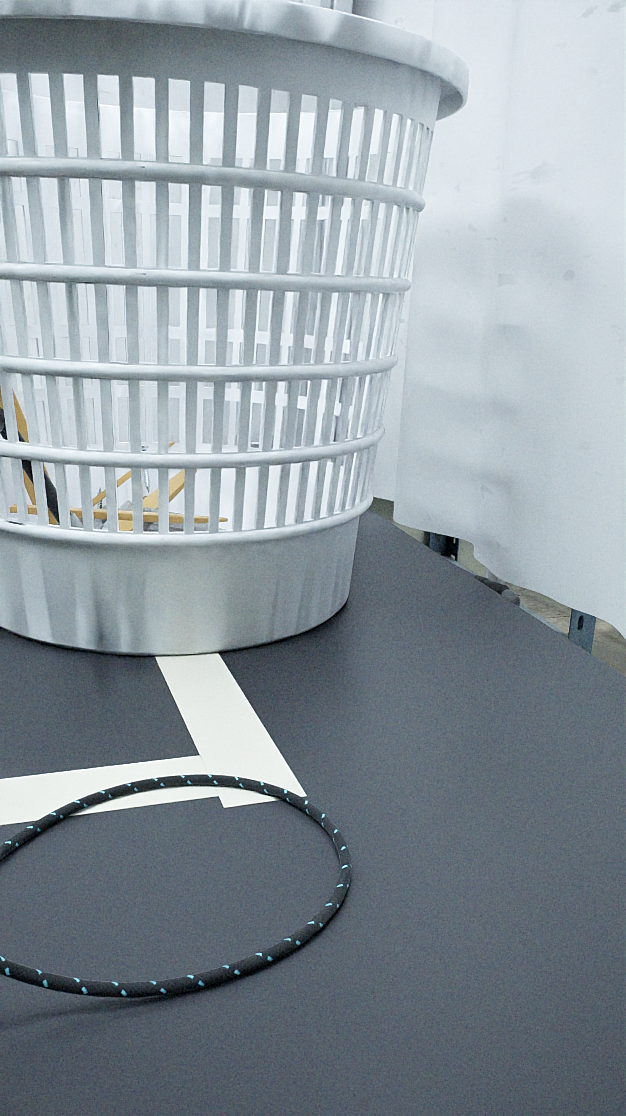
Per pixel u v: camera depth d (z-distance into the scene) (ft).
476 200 2.017
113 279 1.238
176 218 2.586
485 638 1.615
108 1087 0.705
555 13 1.666
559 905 0.933
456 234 2.067
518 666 1.504
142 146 1.974
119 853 0.985
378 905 0.921
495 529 1.960
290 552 1.504
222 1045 0.748
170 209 2.006
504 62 1.898
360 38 1.188
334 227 1.319
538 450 1.814
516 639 1.616
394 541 2.175
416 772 1.170
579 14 1.615
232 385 2.064
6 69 1.166
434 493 2.240
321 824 1.042
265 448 1.389
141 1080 0.713
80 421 1.325
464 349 2.110
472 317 2.080
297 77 1.205
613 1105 0.709
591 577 1.738
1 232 2.499
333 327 1.920
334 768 1.171
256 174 1.222
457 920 0.905
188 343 1.287
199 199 1.218
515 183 1.820
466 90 1.449
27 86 1.167
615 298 1.618
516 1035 0.770
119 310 2.593
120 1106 0.690
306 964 0.839
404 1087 0.716
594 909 0.929
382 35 1.208
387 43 1.217
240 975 0.822
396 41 1.227
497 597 1.825
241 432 1.361
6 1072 0.714
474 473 2.148
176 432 2.748
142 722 1.267
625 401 1.629
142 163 1.188
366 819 1.065
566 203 1.689
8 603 1.514
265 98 1.197
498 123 1.936
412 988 0.816
